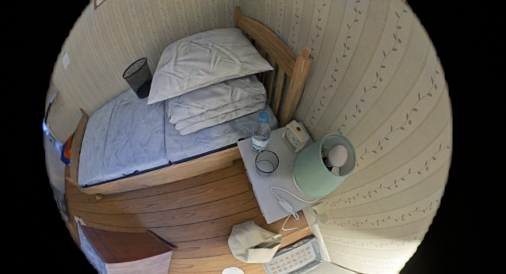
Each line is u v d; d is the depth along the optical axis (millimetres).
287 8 440
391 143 236
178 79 559
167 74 552
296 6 386
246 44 672
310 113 618
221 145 780
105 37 503
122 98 974
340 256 472
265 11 606
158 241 704
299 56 456
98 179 586
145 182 778
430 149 92
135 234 576
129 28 617
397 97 188
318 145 342
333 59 369
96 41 450
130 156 691
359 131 359
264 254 638
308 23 388
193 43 641
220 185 1059
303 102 646
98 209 756
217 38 663
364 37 213
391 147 237
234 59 593
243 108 783
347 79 347
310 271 569
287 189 524
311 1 304
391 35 126
